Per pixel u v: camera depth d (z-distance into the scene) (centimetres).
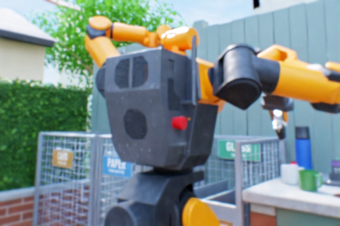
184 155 77.5
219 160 200.6
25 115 255.1
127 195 76.9
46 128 268.2
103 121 284.7
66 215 254.3
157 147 73.3
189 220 78.2
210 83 79.4
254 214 123.2
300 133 152.3
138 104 74.9
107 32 116.8
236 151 130.2
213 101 85.3
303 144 150.8
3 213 221.5
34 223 232.7
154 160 74.4
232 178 193.5
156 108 71.8
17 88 252.0
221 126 203.1
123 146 80.0
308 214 110.5
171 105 73.6
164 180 75.8
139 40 123.5
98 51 108.2
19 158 248.4
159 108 71.3
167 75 73.1
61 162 217.3
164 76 72.1
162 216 72.6
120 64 87.1
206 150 84.7
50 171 267.7
